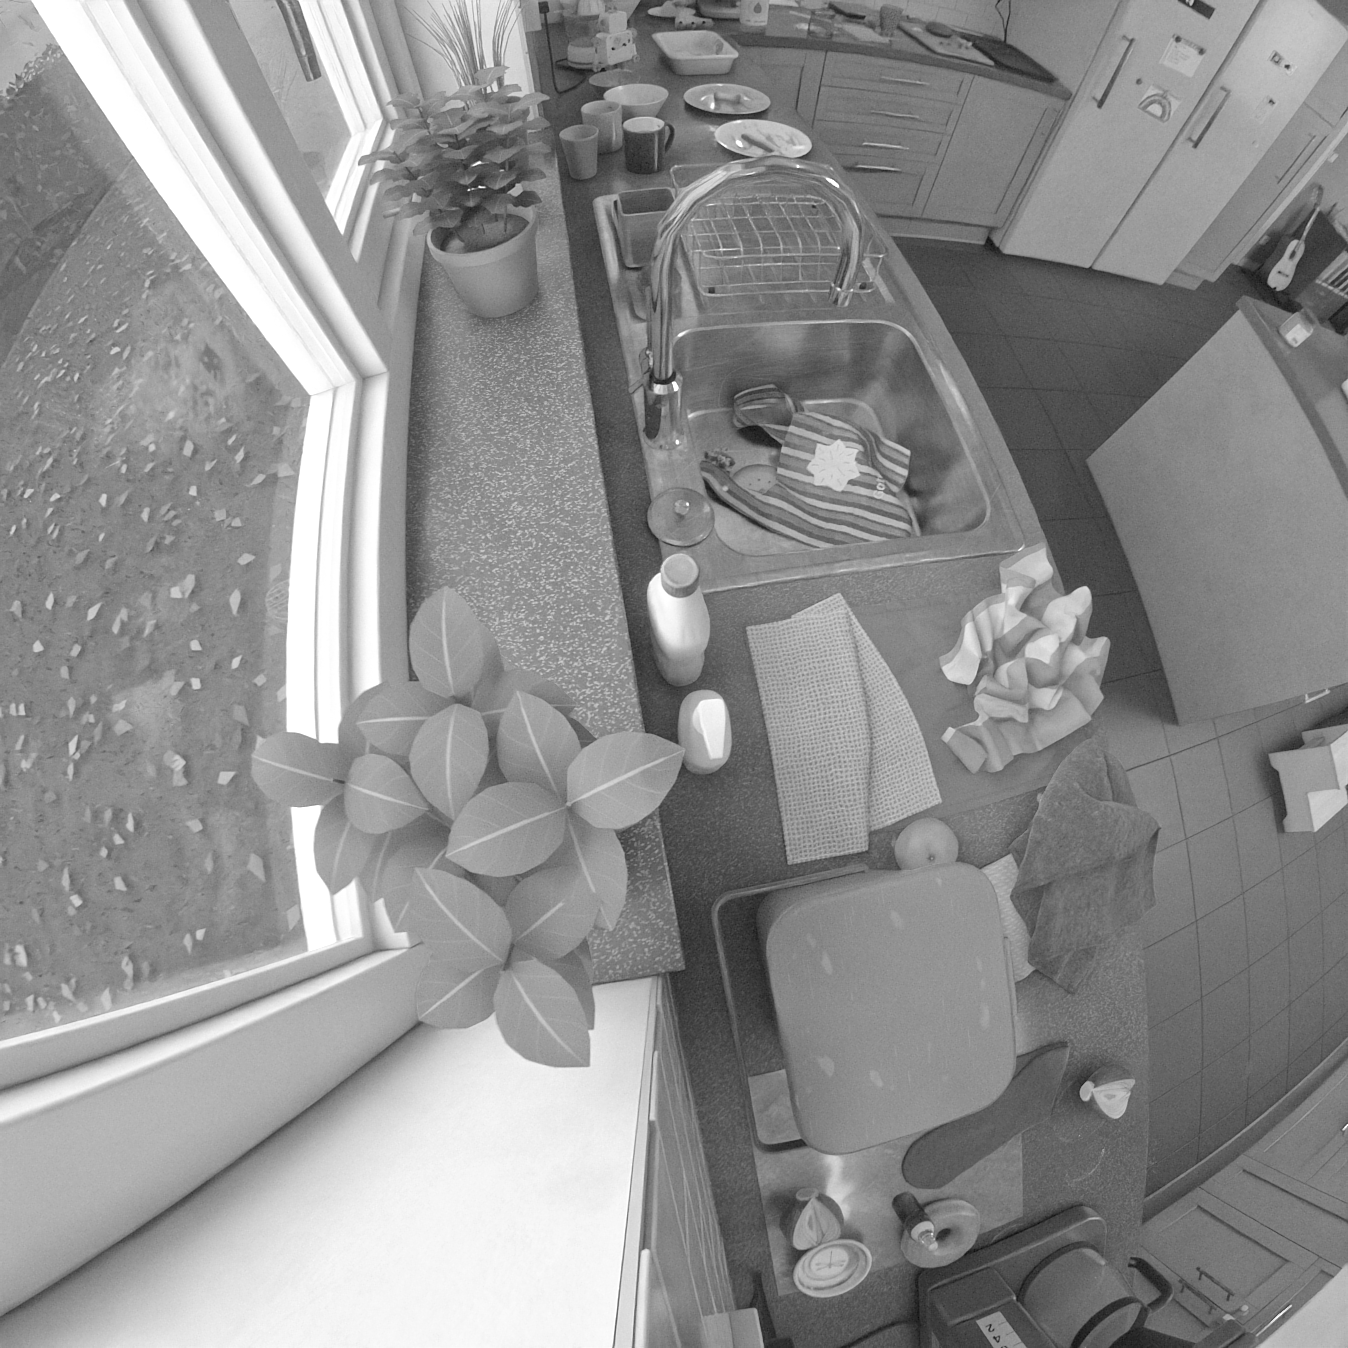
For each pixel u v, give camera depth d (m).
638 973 0.407
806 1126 0.350
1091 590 1.638
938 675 0.632
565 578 0.477
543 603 0.472
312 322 0.370
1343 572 0.835
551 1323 0.087
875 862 0.587
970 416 0.715
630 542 0.669
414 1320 0.084
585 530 0.487
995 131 1.409
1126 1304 0.298
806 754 0.609
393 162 0.357
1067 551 1.669
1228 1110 1.199
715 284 0.779
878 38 1.116
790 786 0.603
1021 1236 0.454
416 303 0.554
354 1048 0.257
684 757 0.553
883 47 1.115
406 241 0.520
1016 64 1.171
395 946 0.357
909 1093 0.354
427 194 0.402
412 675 0.459
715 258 0.683
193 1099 0.140
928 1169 0.497
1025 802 0.599
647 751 0.204
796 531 0.863
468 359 0.536
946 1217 0.454
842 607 0.647
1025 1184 0.487
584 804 0.209
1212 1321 0.518
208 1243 0.096
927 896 0.388
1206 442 1.194
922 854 0.543
